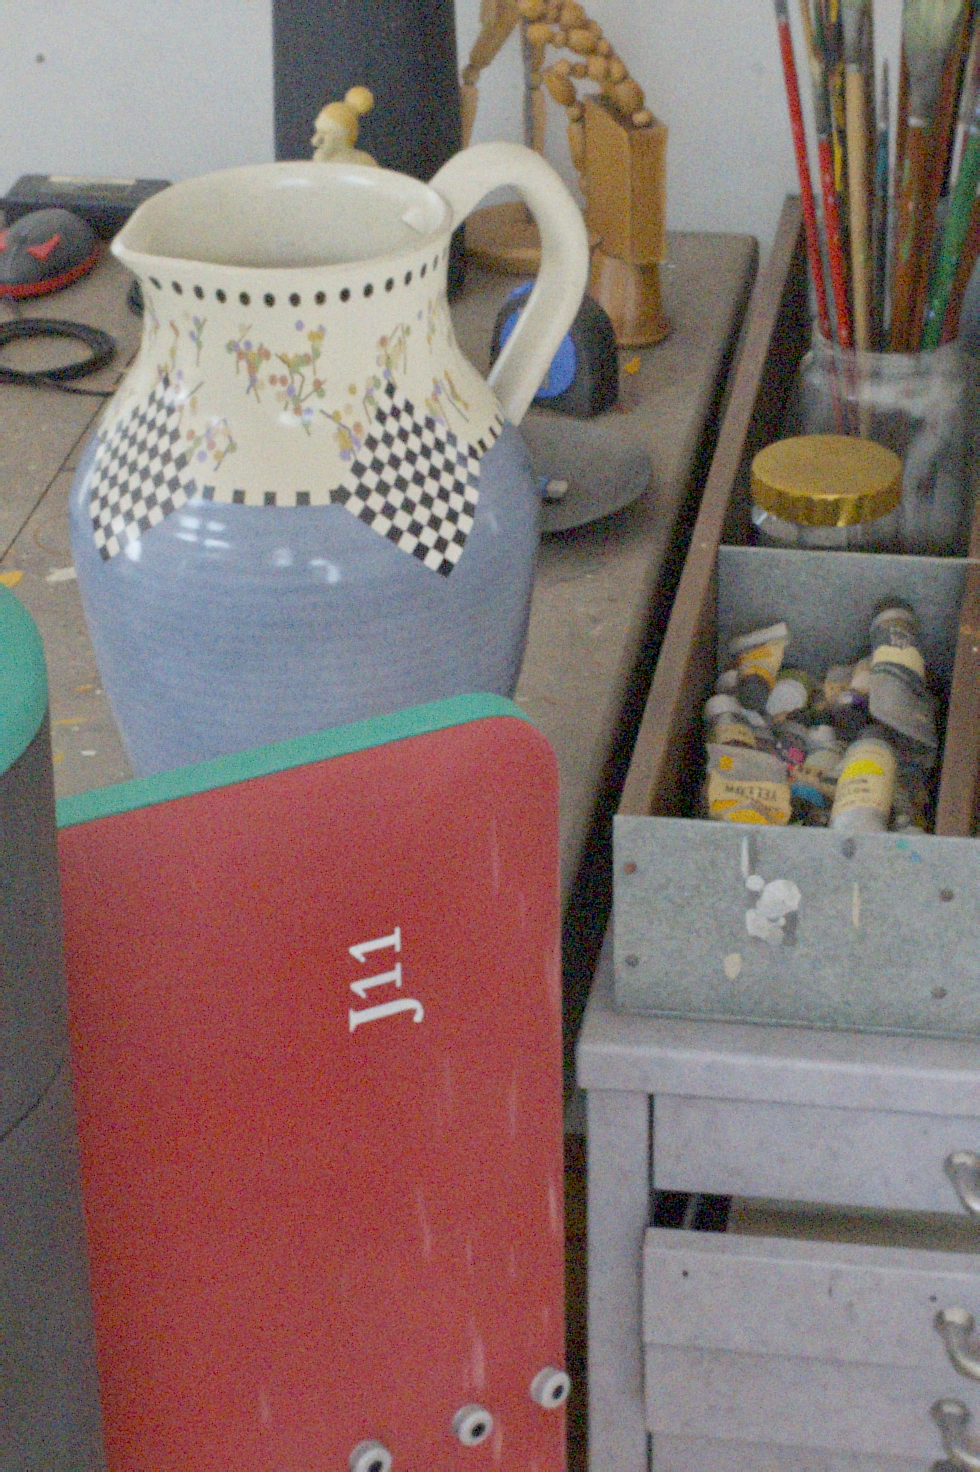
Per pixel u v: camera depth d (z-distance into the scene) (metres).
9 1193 0.451
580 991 1.871
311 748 0.518
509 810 0.529
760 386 2.000
